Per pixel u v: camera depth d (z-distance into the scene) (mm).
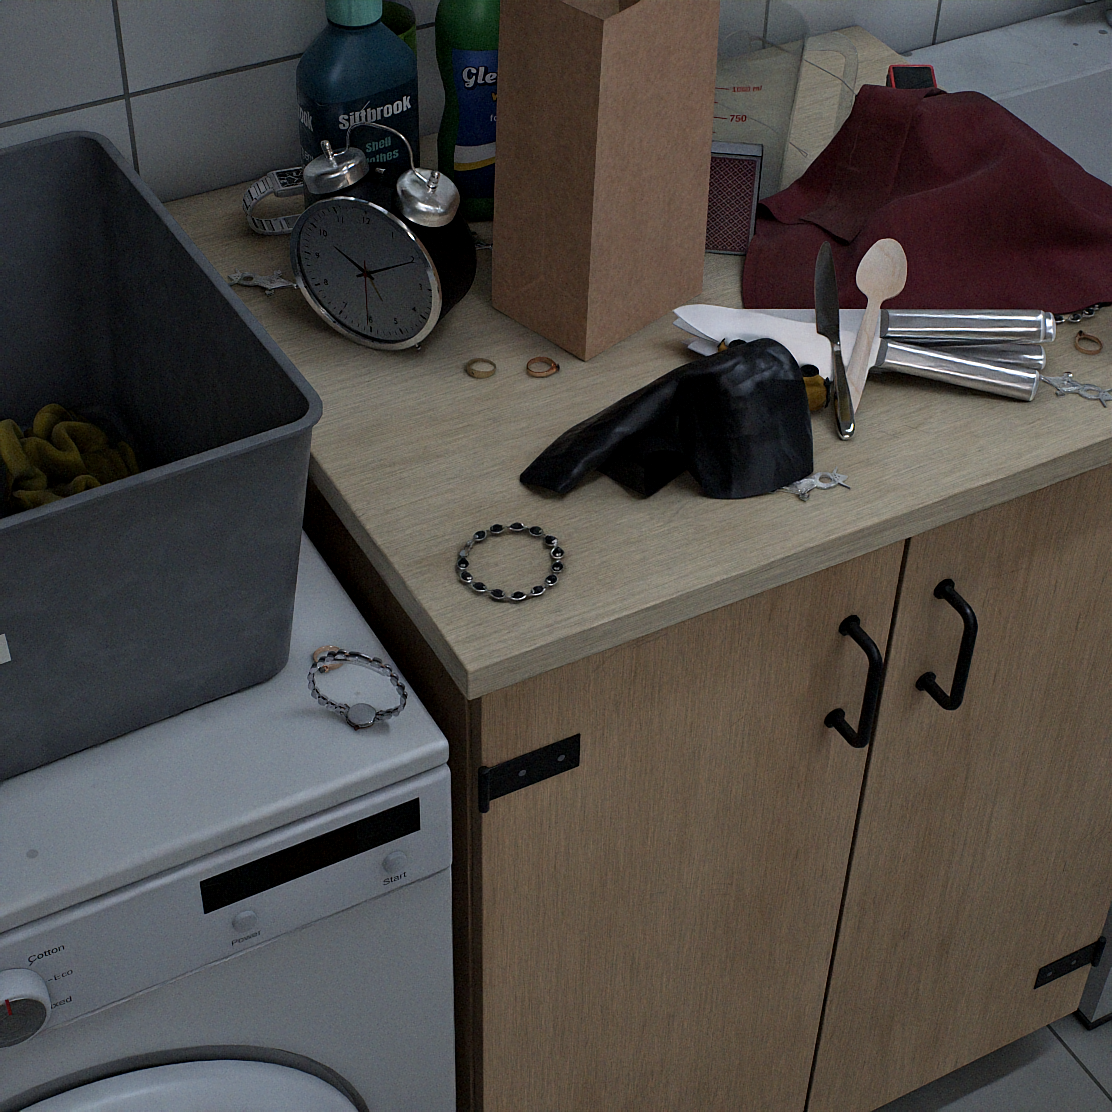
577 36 1365
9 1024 1232
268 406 1271
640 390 1423
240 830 1263
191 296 1341
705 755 1497
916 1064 1988
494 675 1303
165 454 1472
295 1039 1428
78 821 1256
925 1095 2114
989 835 1780
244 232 1651
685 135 1486
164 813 1262
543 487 1421
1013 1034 2056
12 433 1444
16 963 1234
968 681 1611
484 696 1334
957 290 1605
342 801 1294
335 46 1480
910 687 1576
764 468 1416
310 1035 1434
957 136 1640
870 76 1859
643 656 1390
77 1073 1347
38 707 1245
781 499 1416
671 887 1583
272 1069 1413
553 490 1404
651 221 1503
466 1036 1615
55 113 1589
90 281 1492
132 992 1304
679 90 1452
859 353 1495
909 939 1825
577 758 1421
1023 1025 2054
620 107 1406
